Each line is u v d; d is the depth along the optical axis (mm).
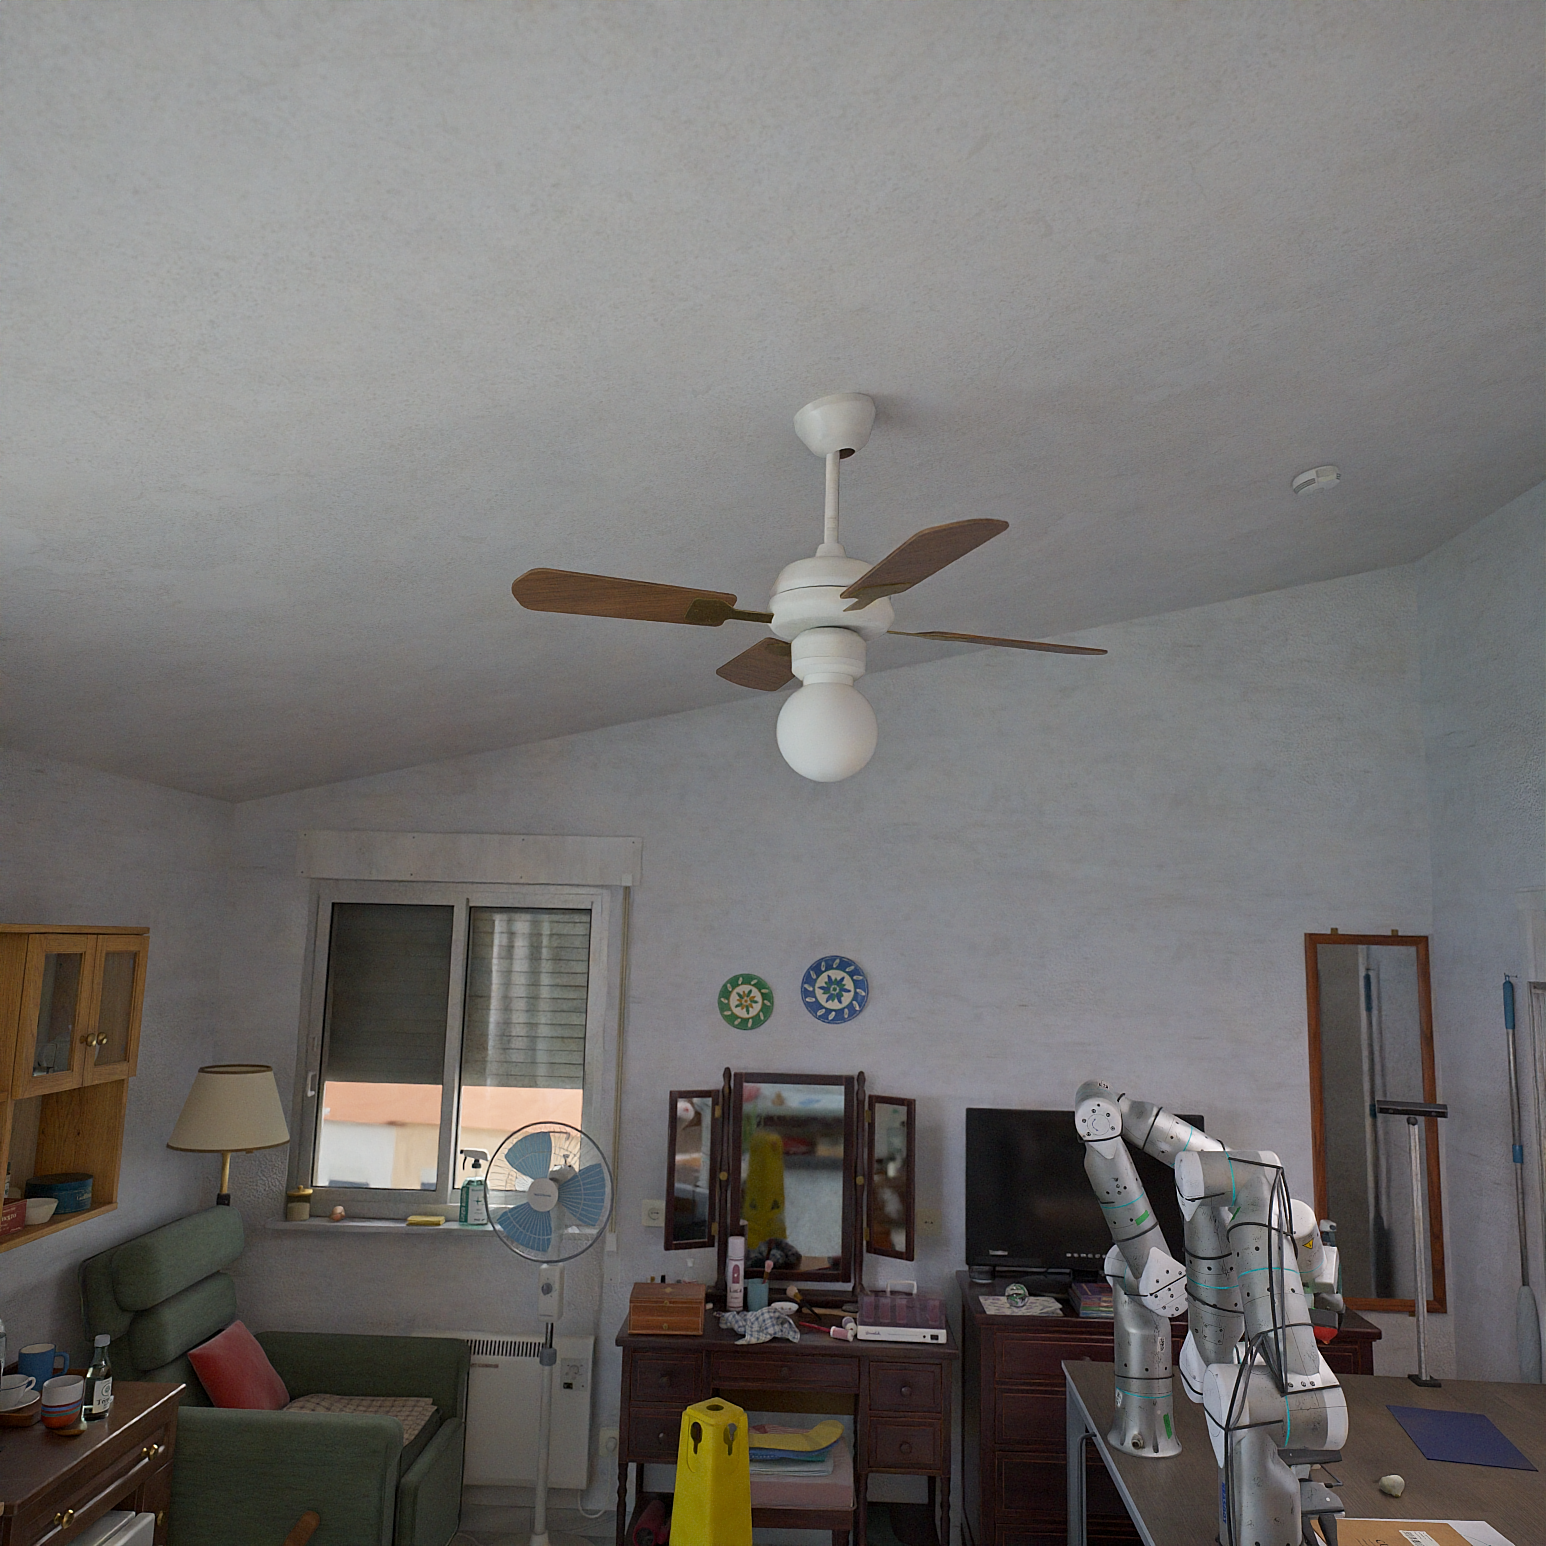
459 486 2037
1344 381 2373
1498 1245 3575
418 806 4166
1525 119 1586
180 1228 3452
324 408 1698
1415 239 1852
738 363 1810
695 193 1391
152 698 2841
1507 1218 3532
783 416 2021
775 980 4039
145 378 1537
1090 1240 3650
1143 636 4160
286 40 1066
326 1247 3967
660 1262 3923
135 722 3004
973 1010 4002
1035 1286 3626
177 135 1149
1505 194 1771
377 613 2574
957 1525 3780
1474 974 3735
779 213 1462
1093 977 4003
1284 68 1382
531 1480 3771
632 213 1405
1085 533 3038
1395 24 1345
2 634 2274
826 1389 3445
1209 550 3449
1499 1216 3573
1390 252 1878
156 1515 2917
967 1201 3680
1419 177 1676
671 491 2241
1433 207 1766
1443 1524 2320
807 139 1337
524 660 3154
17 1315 3090
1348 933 3994
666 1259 3924
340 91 1136
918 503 2574
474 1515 3823
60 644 2384
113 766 3376
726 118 1278
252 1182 4005
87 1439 2700
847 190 1444
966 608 3547
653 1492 3788
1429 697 4045
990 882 4059
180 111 1121
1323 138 1536
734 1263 3744
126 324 1420
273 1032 4073
